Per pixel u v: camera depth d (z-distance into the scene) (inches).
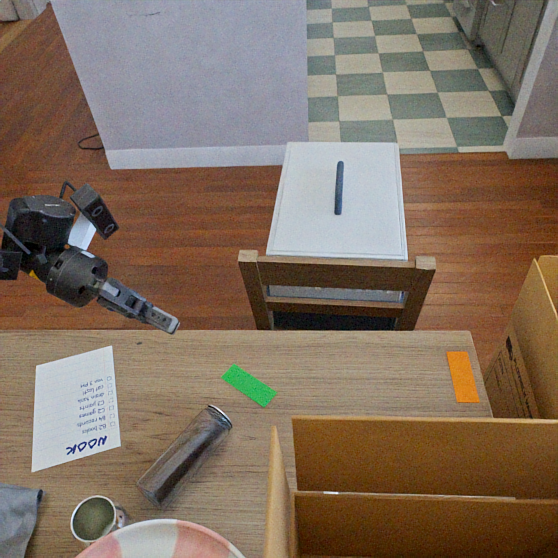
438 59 131.16
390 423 15.27
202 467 29.99
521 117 93.21
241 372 34.33
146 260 85.71
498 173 96.00
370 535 22.93
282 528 16.10
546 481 17.70
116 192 99.85
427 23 147.91
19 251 24.55
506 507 19.24
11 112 126.37
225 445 30.84
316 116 115.12
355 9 159.36
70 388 34.33
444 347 34.71
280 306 44.66
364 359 34.46
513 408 38.81
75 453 31.06
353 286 40.20
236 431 31.43
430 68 127.97
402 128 109.22
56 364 35.79
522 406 37.05
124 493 29.22
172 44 85.92
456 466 17.21
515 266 79.24
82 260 25.35
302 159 52.61
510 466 16.99
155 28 84.05
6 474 30.48
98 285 24.85
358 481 18.57
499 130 106.20
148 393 33.72
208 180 100.61
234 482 29.25
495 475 17.57
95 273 25.62
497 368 42.61
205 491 29.00
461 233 85.22
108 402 33.38
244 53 86.47
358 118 113.30
